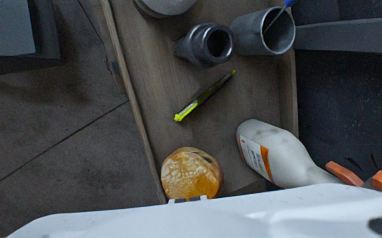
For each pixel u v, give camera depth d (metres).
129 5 0.301
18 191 1.060
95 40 1.042
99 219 0.125
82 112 1.099
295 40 0.373
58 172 1.121
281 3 0.367
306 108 0.476
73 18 0.980
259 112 0.437
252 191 1.705
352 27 0.254
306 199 0.119
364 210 0.077
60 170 1.123
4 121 0.965
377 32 0.223
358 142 0.357
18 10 0.697
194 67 0.361
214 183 0.328
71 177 1.154
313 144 0.487
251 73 0.407
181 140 0.385
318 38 0.319
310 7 0.380
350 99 0.354
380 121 0.305
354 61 0.326
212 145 0.413
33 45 0.745
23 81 0.961
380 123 0.306
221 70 0.382
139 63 0.326
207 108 0.389
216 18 0.355
